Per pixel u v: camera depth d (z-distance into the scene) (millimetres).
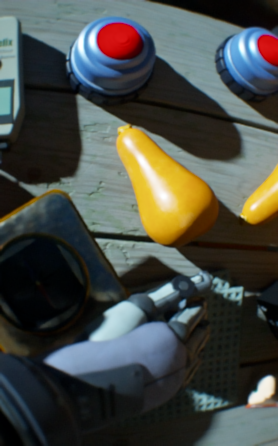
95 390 136
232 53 316
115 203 313
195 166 334
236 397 329
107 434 305
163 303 184
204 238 335
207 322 215
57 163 299
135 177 286
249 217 326
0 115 259
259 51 296
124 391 143
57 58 299
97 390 137
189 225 262
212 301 323
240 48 302
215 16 1066
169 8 331
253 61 301
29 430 98
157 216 267
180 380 166
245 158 350
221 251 340
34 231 187
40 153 295
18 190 290
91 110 308
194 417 331
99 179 309
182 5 1209
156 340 159
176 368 162
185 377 180
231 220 344
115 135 314
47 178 297
